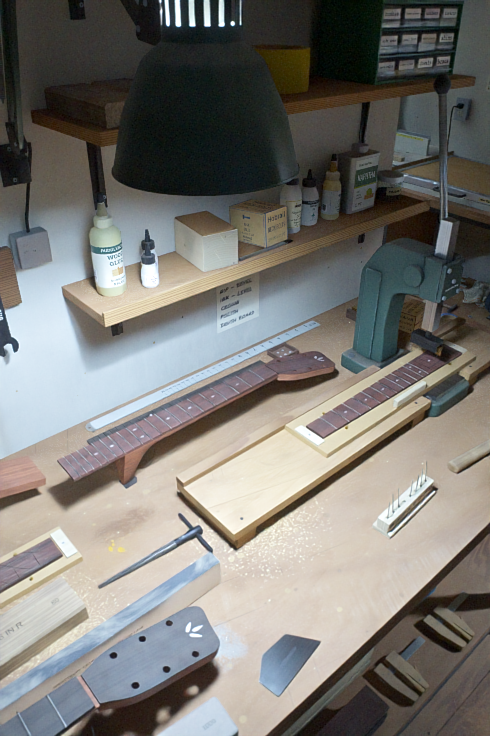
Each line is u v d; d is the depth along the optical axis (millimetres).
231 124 458
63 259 1040
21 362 1071
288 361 1261
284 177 500
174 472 1088
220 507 955
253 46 1034
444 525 983
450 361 1298
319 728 1417
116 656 709
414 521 991
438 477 1079
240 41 472
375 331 1306
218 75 450
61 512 1003
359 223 1312
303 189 1286
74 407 1196
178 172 466
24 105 884
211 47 454
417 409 1175
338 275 1605
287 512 1008
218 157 462
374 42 1083
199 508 973
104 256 977
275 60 989
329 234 1255
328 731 1337
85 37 900
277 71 998
